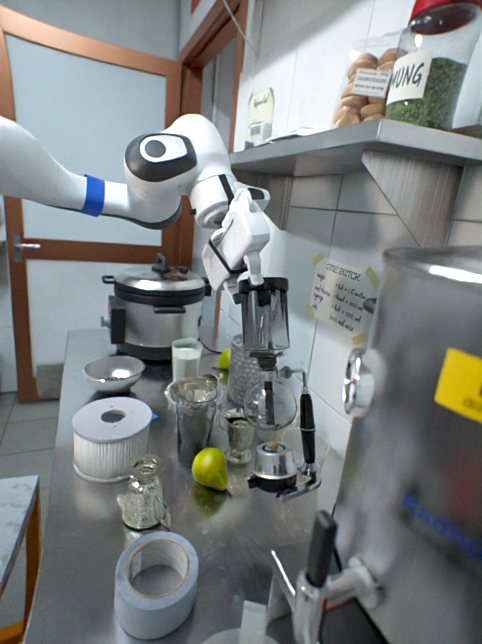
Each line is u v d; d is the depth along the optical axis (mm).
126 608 474
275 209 1041
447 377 228
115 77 2073
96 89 2057
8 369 2458
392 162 525
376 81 567
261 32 1234
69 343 1316
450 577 241
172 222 708
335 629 339
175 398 894
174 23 2237
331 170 793
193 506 679
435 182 563
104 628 486
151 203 630
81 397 988
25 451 1969
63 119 2042
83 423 724
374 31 753
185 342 1247
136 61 2073
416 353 246
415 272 244
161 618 472
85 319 2388
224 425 926
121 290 1185
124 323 1204
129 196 651
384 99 574
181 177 599
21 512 843
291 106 1048
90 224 2241
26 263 2175
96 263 2312
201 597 529
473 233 567
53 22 2043
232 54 2400
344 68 837
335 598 274
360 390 293
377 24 746
